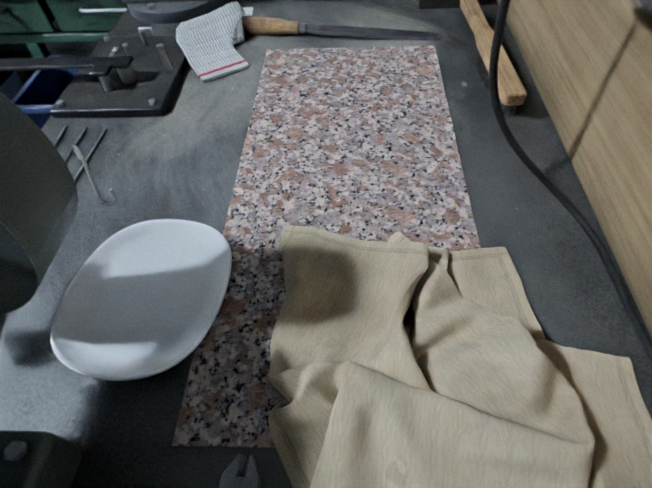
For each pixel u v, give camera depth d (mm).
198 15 748
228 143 537
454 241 428
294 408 312
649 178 359
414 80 605
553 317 375
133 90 596
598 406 324
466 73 615
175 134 552
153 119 574
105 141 548
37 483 270
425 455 297
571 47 487
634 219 378
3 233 229
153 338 370
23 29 1206
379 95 586
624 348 356
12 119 236
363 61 641
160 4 748
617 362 338
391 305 379
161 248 430
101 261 417
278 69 635
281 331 361
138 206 476
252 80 623
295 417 315
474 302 383
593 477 292
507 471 290
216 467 311
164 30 727
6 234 230
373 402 314
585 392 330
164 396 345
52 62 591
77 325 379
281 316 365
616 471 298
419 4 735
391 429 308
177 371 357
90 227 459
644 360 349
